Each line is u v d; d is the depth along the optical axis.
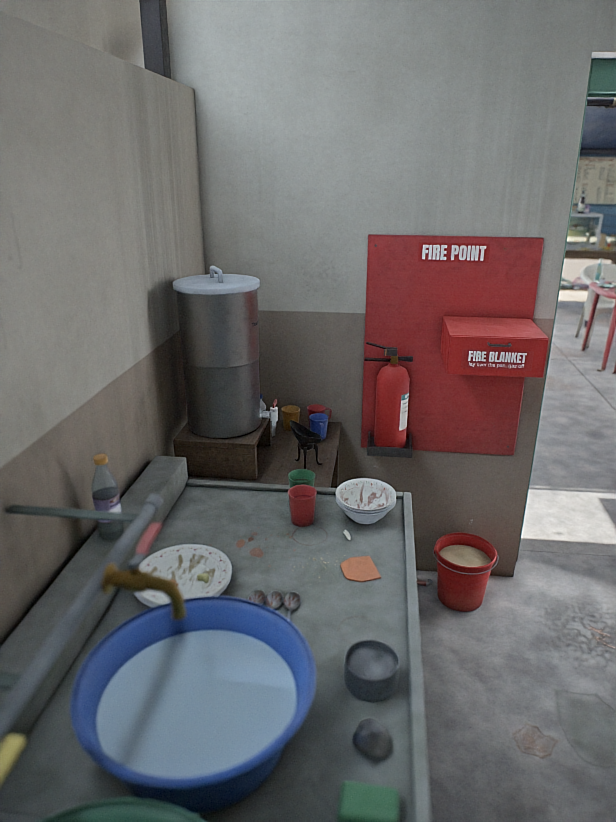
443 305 2.303
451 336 2.045
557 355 6.023
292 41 2.039
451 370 2.089
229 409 1.976
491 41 1.968
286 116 2.131
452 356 2.070
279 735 0.890
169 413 2.050
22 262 1.172
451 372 2.092
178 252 2.061
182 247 2.099
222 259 2.351
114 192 1.554
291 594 1.394
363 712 1.096
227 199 2.264
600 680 2.168
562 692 2.120
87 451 1.479
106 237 1.523
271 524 1.684
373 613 1.345
